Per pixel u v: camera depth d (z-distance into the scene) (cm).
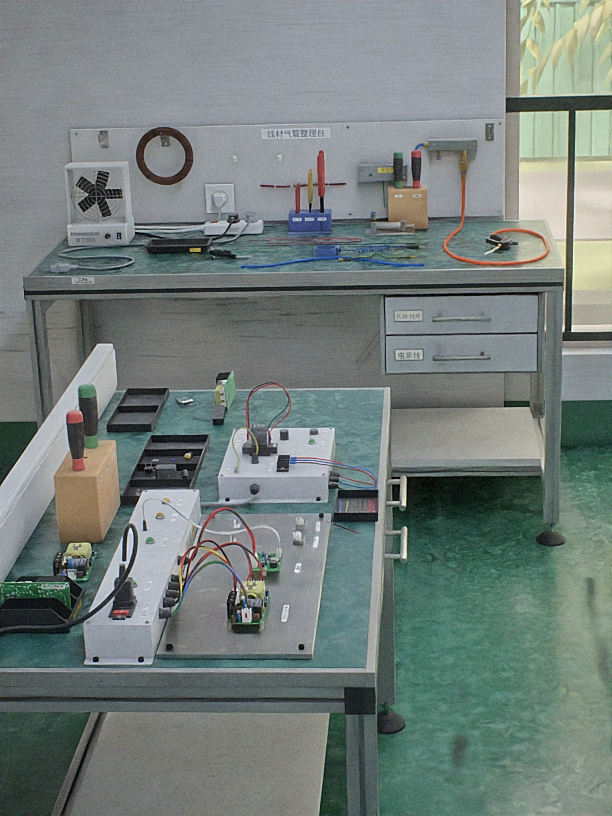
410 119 451.6
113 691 205.9
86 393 249.1
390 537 320.3
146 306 474.8
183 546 234.4
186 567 233.1
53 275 410.9
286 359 477.1
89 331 472.4
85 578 231.7
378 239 438.4
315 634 212.3
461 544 425.4
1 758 328.7
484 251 420.1
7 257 472.8
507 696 346.1
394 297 406.4
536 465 429.9
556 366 408.0
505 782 313.5
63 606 218.4
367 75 448.4
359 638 211.2
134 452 283.4
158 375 481.5
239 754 285.1
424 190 445.1
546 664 359.5
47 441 260.7
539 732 331.2
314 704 204.5
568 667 357.8
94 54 451.7
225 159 457.7
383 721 333.6
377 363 475.6
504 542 425.7
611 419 491.6
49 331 479.4
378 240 437.2
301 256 421.9
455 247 425.8
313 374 478.1
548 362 407.9
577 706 340.9
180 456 280.1
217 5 445.0
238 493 259.7
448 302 405.8
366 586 226.6
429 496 459.0
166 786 275.8
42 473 254.8
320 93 451.0
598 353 485.8
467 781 314.3
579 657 362.1
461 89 447.9
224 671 203.6
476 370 411.1
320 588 224.6
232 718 297.4
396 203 446.8
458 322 407.3
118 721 297.8
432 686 351.5
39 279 409.9
